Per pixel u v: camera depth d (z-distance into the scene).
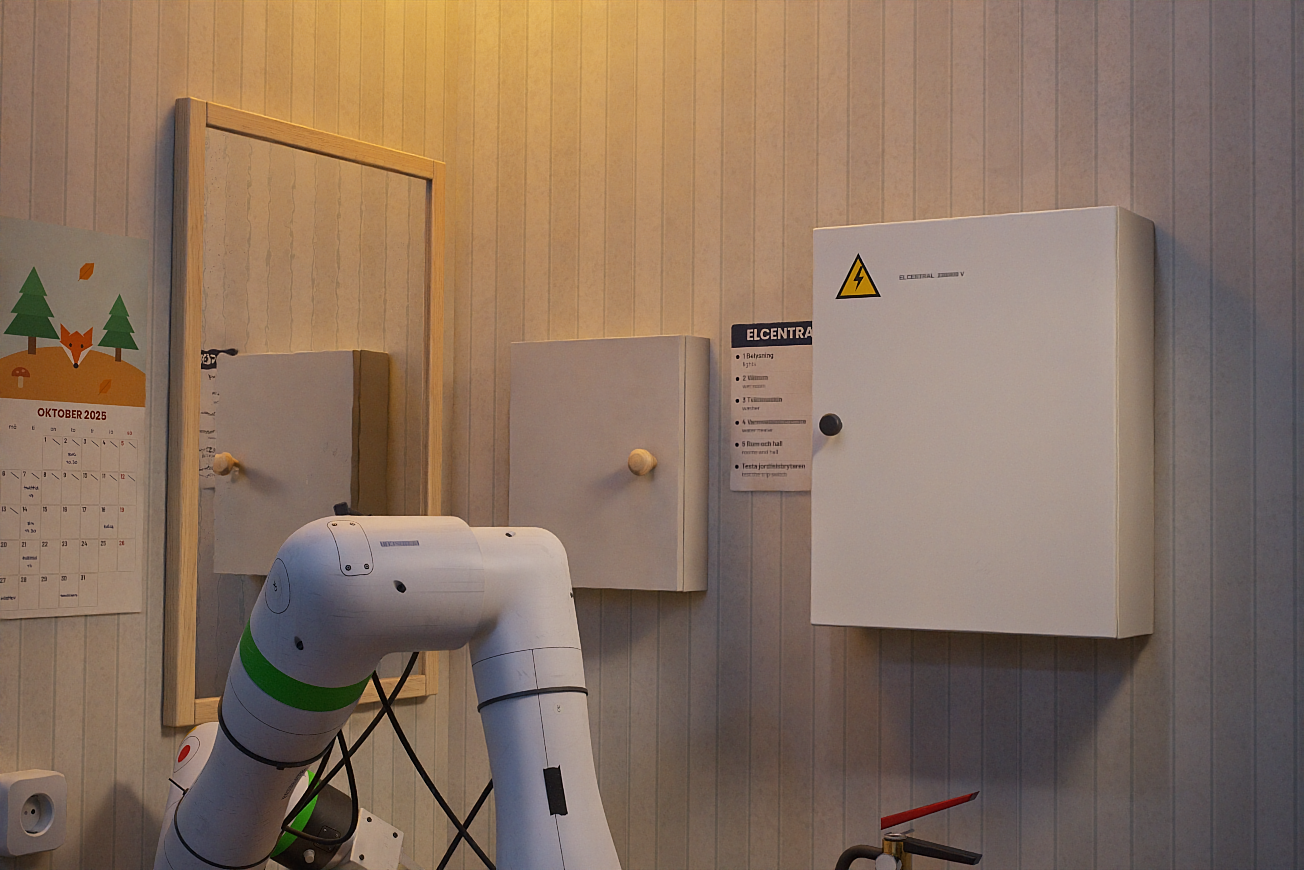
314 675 1.685
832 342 2.178
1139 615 2.061
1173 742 2.091
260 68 2.313
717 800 2.388
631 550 2.380
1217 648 2.069
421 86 2.580
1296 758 2.021
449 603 1.697
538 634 1.742
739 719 2.376
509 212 2.593
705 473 2.404
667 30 2.471
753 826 2.360
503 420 2.585
